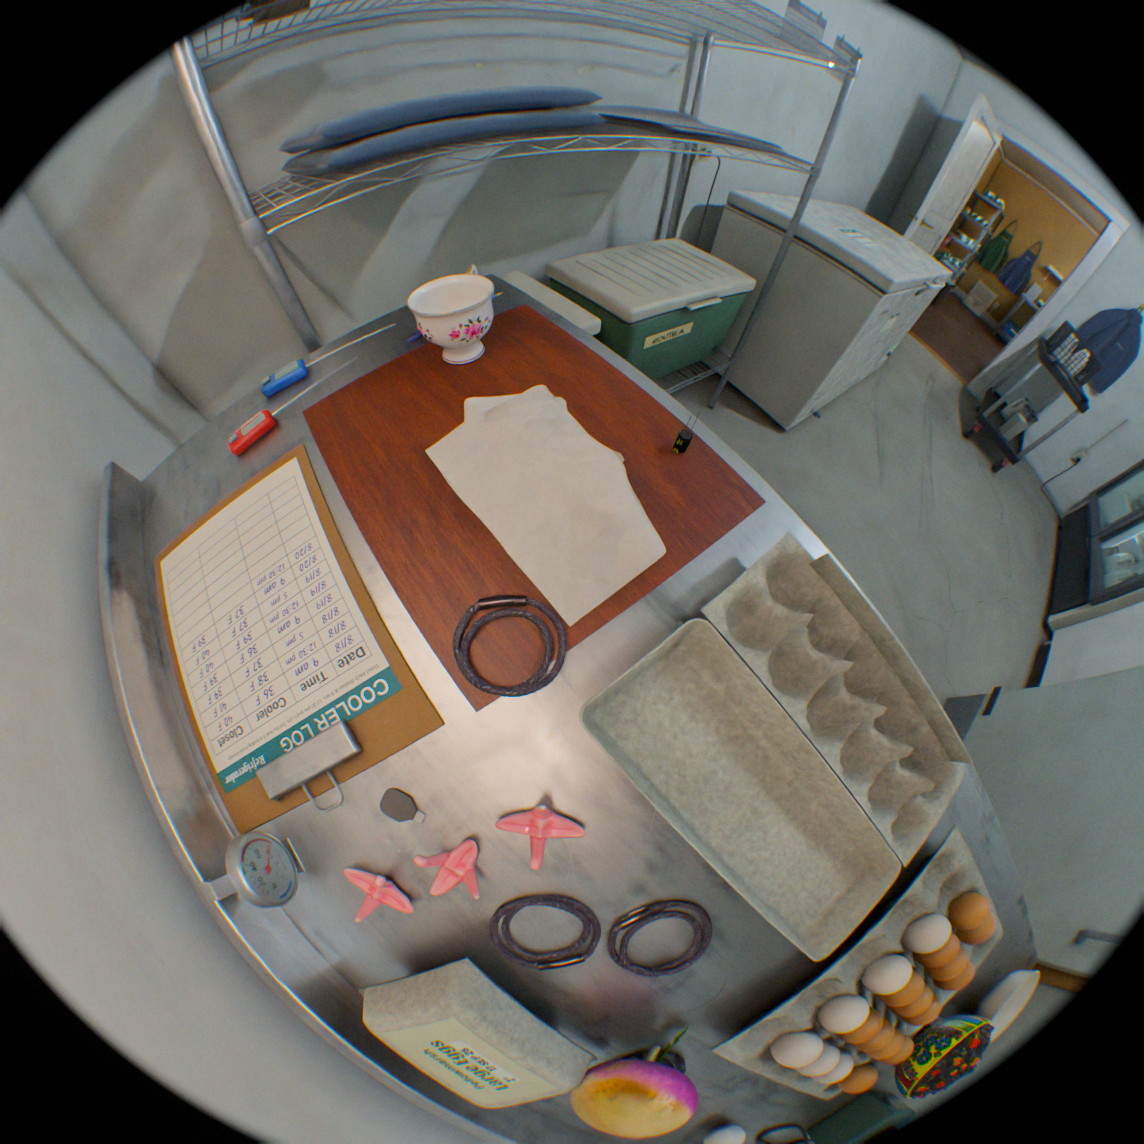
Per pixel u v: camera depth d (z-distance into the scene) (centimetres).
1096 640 71.2
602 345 38.3
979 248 203.0
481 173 58.6
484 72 31.7
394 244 65.7
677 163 75.4
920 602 123.3
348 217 52.6
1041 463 154.4
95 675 17.7
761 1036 12.9
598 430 33.6
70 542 19.5
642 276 85.8
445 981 14.0
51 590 15.4
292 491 30.7
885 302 78.2
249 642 25.7
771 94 48.7
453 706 25.4
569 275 85.0
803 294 95.6
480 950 18.6
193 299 44.1
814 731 23.8
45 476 16.7
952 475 149.9
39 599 13.7
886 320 95.7
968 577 128.2
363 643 26.3
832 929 16.5
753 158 79.2
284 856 19.2
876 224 99.8
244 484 31.0
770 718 23.3
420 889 20.3
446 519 30.1
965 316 259.1
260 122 20.9
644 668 25.3
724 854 21.1
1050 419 130.6
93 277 21.7
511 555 27.8
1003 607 123.2
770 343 121.8
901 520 136.6
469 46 23.7
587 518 27.4
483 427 31.6
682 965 17.5
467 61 27.6
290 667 25.3
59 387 18.8
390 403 34.6
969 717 87.9
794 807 22.6
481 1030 11.2
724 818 22.3
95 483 25.5
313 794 22.1
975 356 215.3
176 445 50.2
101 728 15.7
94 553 23.0
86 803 10.2
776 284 100.8
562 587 27.3
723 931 19.2
